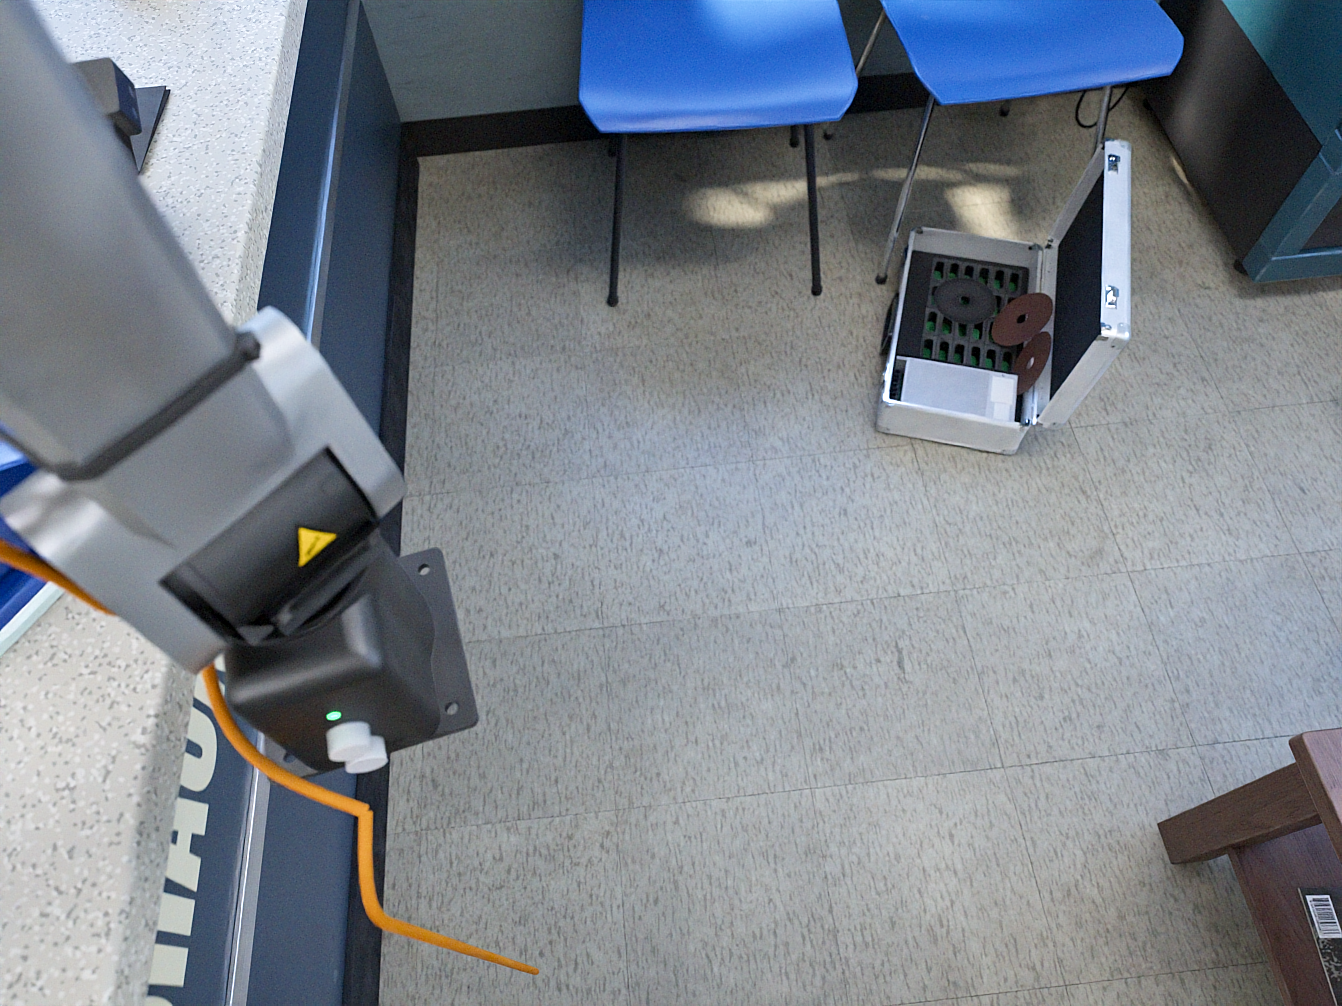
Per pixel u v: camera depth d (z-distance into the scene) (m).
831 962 1.295
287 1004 1.030
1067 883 1.333
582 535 1.654
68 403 0.197
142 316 0.197
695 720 1.477
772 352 1.844
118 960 0.356
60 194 0.165
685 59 1.606
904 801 1.401
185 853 0.851
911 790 1.408
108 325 0.192
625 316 1.907
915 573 1.589
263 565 0.287
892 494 1.669
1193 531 1.607
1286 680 1.468
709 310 1.906
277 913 1.030
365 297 1.639
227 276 0.533
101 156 0.166
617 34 1.631
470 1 1.870
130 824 0.379
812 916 1.326
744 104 1.537
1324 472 1.655
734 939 1.315
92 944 0.356
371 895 0.357
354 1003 1.200
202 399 0.224
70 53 0.649
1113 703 1.462
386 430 1.643
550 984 1.296
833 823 1.389
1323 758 0.990
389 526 1.598
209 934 0.879
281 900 1.043
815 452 1.721
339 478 0.295
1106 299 1.408
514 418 1.789
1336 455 1.671
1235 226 1.835
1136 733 1.437
